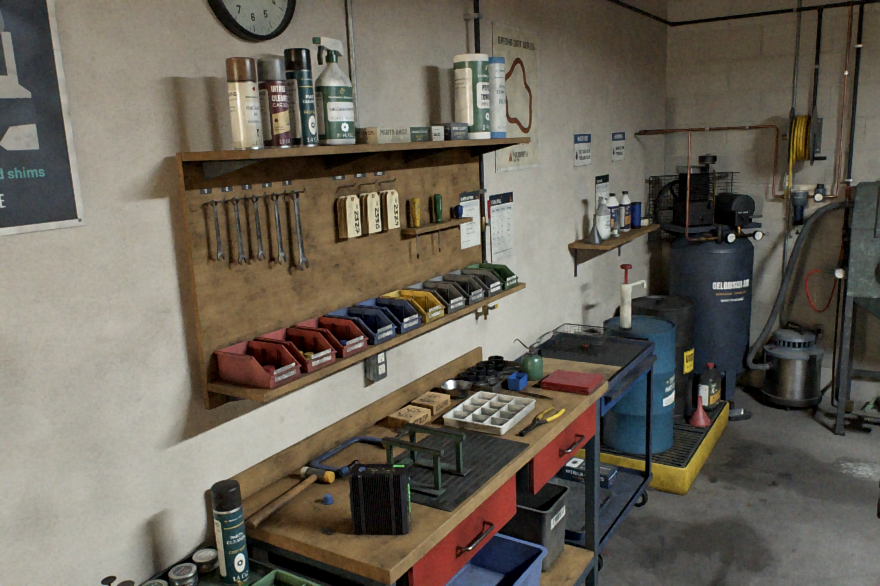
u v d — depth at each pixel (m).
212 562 1.745
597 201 4.106
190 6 1.716
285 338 1.982
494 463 2.065
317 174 2.061
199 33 1.743
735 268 4.542
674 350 3.817
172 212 1.716
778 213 4.880
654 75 4.858
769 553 3.165
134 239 1.636
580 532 3.069
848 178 4.579
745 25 4.763
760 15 4.662
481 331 3.063
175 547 1.797
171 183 1.708
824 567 3.049
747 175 4.934
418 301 2.396
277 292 1.962
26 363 1.451
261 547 1.826
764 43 4.725
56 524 1.530
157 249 1.689
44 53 1.432
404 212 2.437
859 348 4.785
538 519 2.661
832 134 4.625
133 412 1.667
